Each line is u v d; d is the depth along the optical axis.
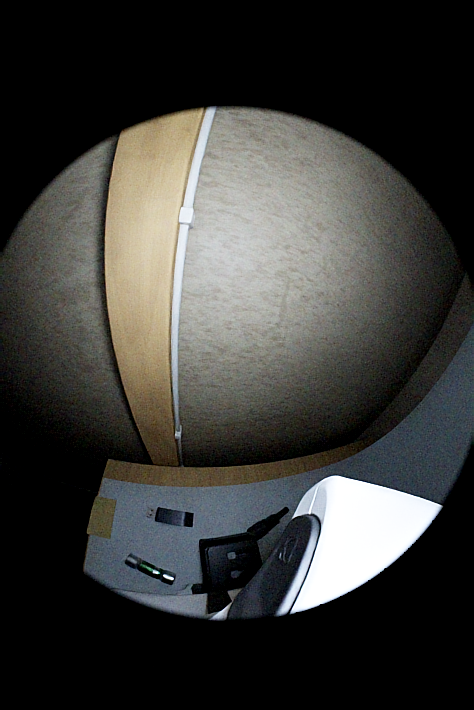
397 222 0.072
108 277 0.062
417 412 0.179
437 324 0.153
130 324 0.078
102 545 0.080
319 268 0.100
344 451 0.249
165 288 0.071
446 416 0.124
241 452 0.249
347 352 0.152
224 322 0.117
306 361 0.151
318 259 0.095
